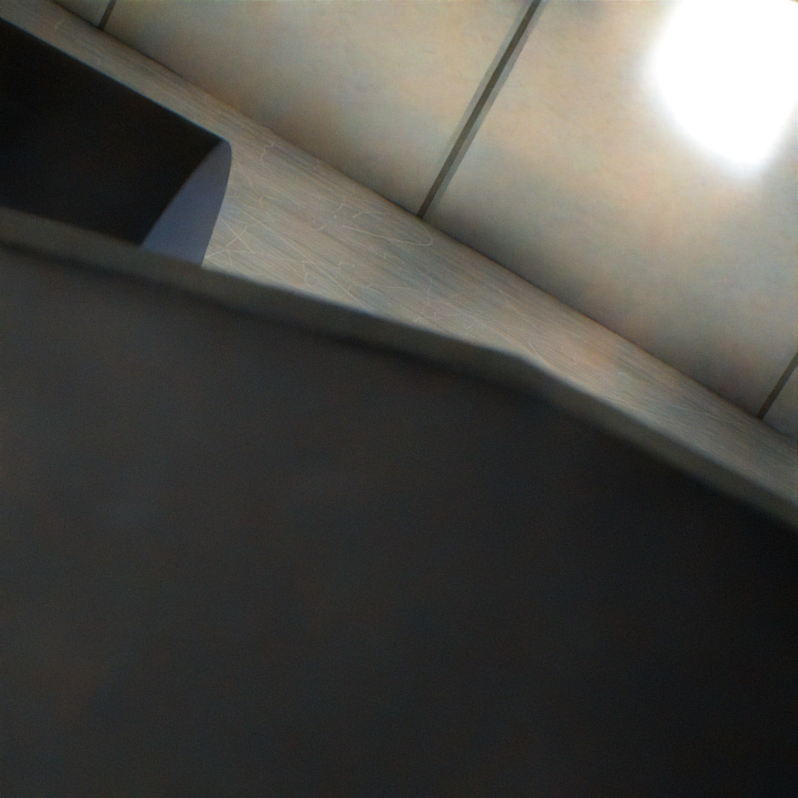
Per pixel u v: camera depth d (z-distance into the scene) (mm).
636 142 832
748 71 812
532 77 840
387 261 773
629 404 757
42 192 67
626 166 835
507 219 856
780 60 807
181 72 889
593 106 834
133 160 68
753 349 835
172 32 886
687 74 819
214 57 882
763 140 816
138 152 69
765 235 823
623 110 831
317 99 872
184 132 70
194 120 826
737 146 819
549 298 849
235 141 828
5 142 67
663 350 847
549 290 857
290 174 823
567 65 834
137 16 890
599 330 841
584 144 839
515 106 845
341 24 861
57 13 881
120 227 67
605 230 844
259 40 874
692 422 778
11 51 70
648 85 825
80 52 836
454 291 782
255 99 881
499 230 858
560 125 840
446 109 854
